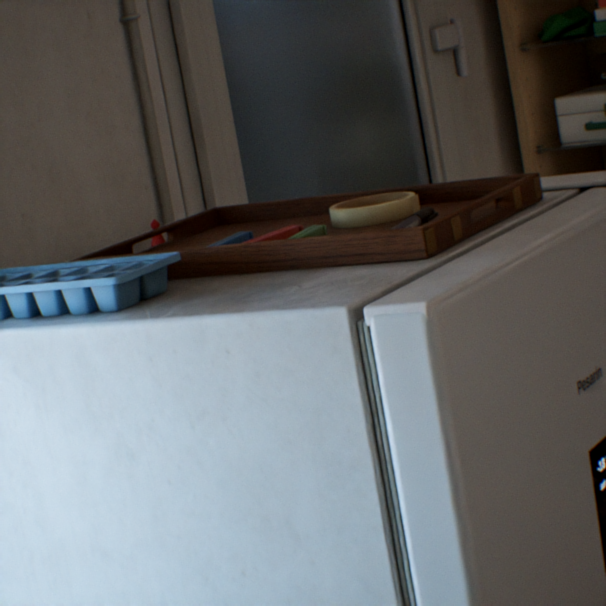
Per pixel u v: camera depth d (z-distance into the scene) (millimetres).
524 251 1524
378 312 1385
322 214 1915
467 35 3051
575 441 1593
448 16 2990
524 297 1513
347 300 1421
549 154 3166
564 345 1583
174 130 2267
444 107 2901
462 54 2937
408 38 2847
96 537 1595
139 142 2207
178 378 1501
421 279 1464
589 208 1685
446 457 1384
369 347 1401
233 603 1531
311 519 1465
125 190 2176
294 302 1456
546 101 3170
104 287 1564
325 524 1459
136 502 1560
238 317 1453
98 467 1573
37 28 2044
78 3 2113
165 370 1506
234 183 2343
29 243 2012
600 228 1676
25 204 2009
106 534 1588
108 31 2163
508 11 3050
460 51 2936
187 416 1506
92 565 1606
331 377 1420
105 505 1580
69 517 1606
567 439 1577
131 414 1537
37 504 1623
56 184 2060
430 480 1396
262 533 1495
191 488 1523
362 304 1414
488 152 3095
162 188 2217
